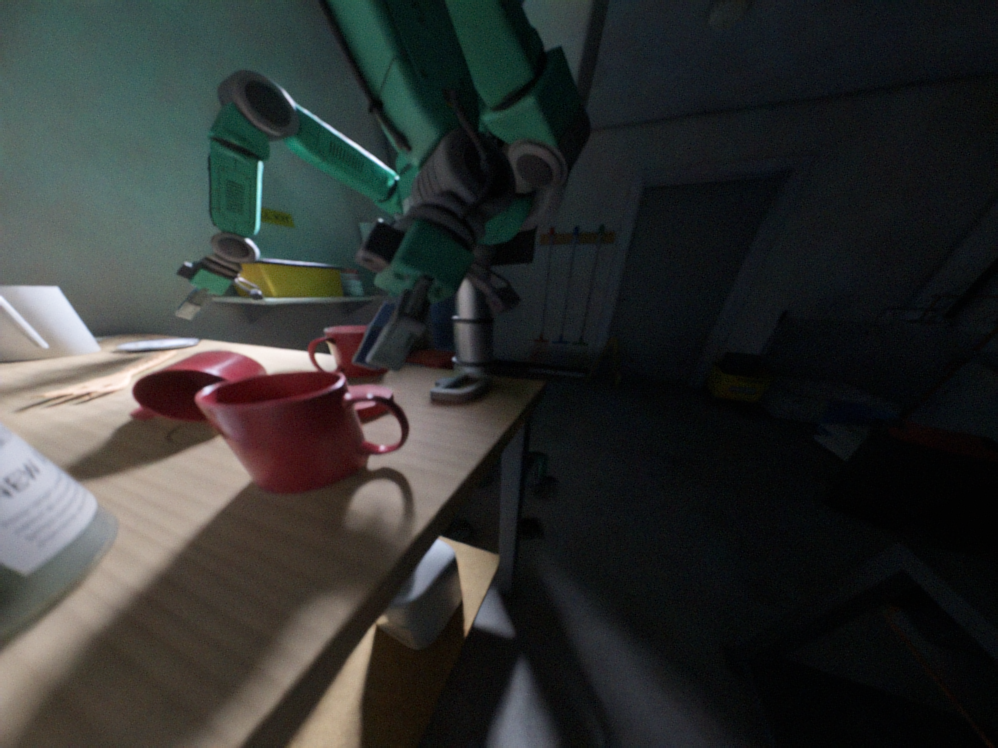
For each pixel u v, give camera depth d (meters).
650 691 0.636
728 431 1.845
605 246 2.330
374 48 0.188
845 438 1.499
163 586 0.139
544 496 1.212
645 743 0.563
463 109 0.203
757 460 1.530
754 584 0.876
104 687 0.104
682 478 1.368
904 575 0.403
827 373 2.297
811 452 1.620
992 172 1.563
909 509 1.023
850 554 0.985
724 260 2.189
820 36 1.234
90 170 0.695
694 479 1.363
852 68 1.403
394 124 0.218
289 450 0.181
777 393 2.103
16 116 0.601
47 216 0.658
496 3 0.272
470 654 0.693
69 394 0.341
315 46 1.062
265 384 0.217
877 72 1.424
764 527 1.091
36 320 0.501
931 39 1.236
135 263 0.791
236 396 0.202
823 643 0.731
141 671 0.109
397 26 0.180
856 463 1.087
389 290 0.247
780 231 1.954
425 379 0.458
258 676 0.108
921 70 1.405
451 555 0.545
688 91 1.589
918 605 0.430
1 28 0.569
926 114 1.534
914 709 0.572
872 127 1.611
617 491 1.269
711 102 1.676
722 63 1.390
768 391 2.220
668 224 2.183
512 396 0.394
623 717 0.596
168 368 0.266
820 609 0.502
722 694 0.634
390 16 0.178
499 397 0.390
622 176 2.067
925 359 1.752
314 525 0.176
